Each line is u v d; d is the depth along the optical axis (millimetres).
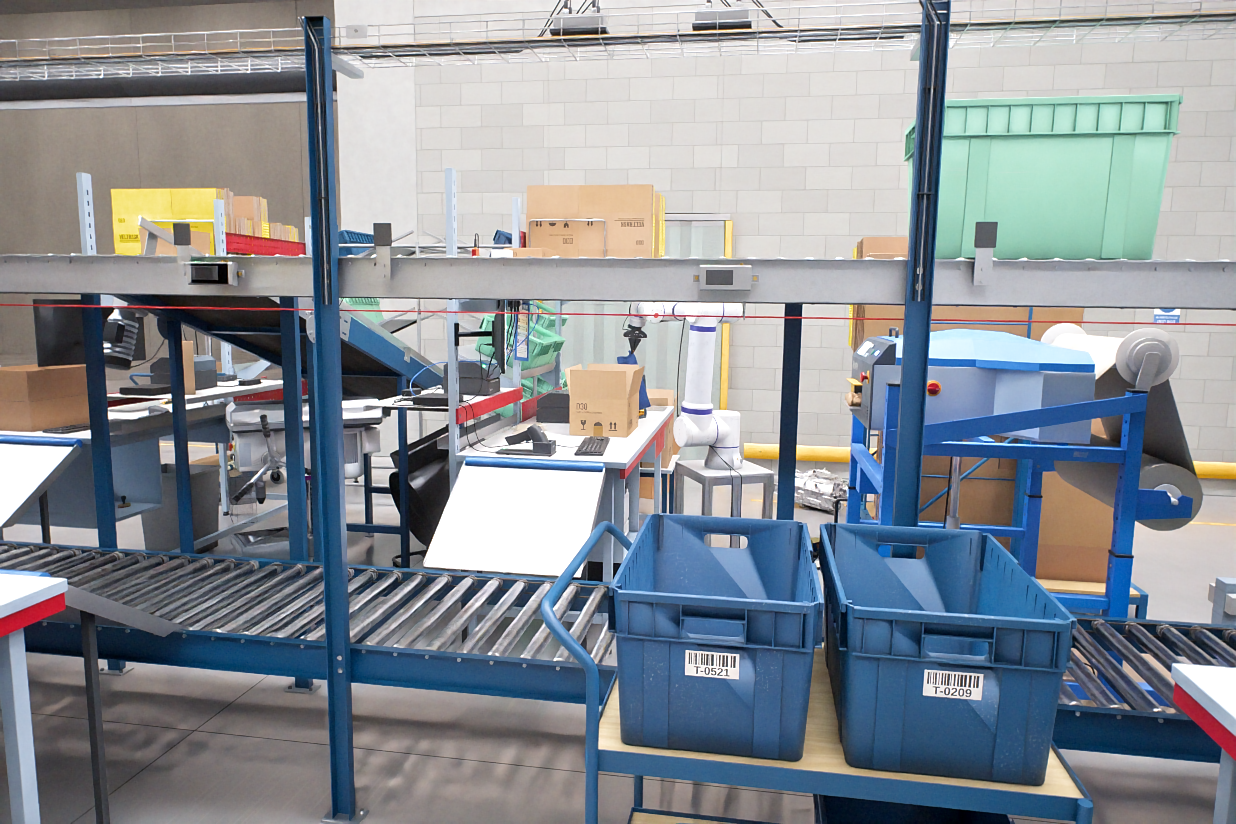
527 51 7577
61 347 3941
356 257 2298
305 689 3333
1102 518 4311
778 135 7314
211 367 4343
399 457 4452
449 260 2284
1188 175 6828
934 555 2013
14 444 3962
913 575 2025
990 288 2065
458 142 7790
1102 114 2048
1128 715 2118
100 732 2265
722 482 4054
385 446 8312
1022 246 2132
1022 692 1456
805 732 1555
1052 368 2941
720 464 4166
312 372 3514
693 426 4071
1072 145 2071
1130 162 2054
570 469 3521
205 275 2345
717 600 1512
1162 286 2000
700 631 2123
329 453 2382
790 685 1527
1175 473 2986
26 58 2375
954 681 1474
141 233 4443
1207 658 2456
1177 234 6898
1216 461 7074
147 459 4679
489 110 7704
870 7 7057
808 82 7216
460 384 4185
